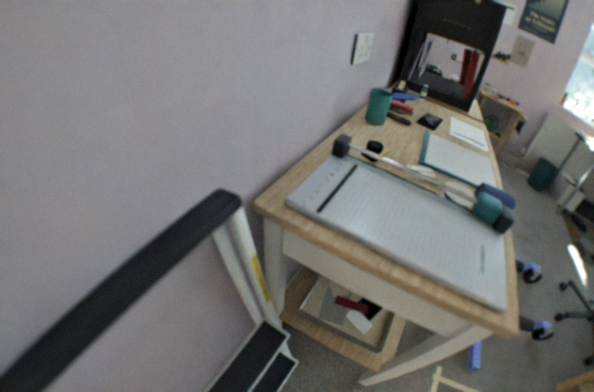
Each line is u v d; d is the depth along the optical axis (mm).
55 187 143
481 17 732
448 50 2097
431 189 495
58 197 148
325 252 416
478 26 761
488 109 2179
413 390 737
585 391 482
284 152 486
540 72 1656
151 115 205
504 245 387
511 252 374
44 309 151
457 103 996
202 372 568
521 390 669
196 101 247
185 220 288
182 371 459
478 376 754
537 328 798
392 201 428
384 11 647
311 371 794
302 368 800
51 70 109
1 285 109
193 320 426
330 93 560
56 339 147
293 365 633
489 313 282
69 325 162
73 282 179
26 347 131
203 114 264
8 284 115
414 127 740
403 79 1079
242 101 314
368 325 745
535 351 800
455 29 822
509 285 318
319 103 531
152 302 302
